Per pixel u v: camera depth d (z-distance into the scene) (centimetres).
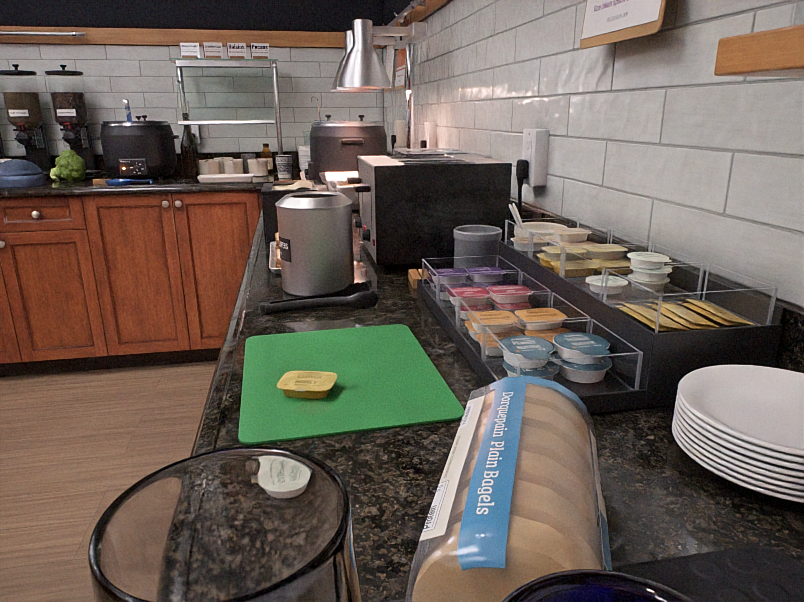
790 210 64.0
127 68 303.7
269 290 105.9
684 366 62.0
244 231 280.2
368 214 126.8
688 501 48.0
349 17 316.9
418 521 45.8
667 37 82.6
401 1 269.0
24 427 240.6
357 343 80.5
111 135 273.4
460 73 182.2
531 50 128.6
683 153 80.9
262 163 297.0
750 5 67.6
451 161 122.9
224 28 307.3
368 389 67.1
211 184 269.8
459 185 115.8
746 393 56.5
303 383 65.5
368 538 44.0
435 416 61.0
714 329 61.4
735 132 71.2
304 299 96.2
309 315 92.7
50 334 277.4
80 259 269.3
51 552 171.7
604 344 66.4
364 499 48.4
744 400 55.2
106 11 295.2
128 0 295.6
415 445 56.3
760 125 67.3
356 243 143.8
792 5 62.0
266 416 61.2
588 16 95.4
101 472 210.1
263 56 289.3
